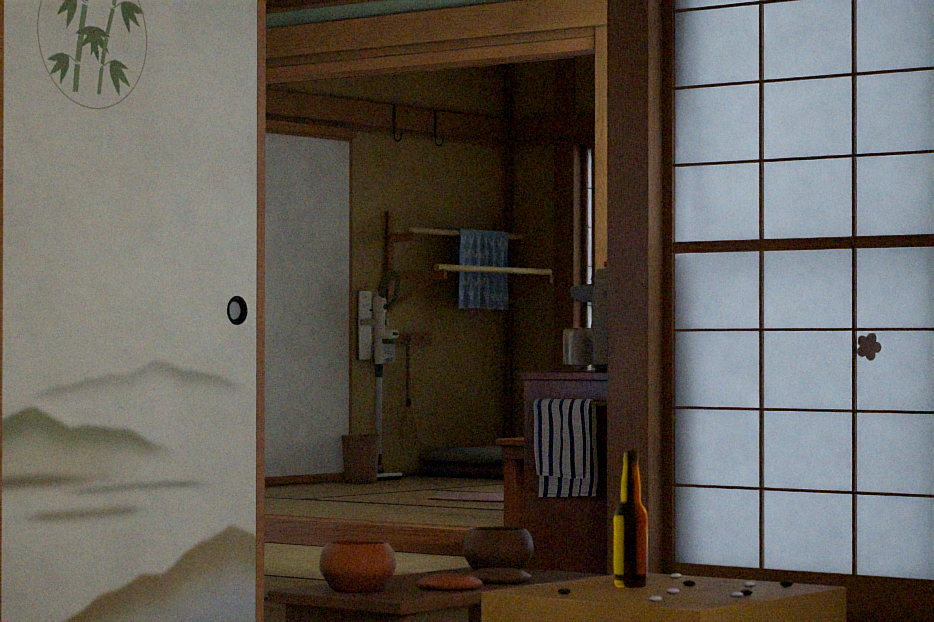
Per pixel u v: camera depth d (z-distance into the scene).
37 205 4.747
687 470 6.476
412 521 9.706
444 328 13.382
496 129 13.732
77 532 4.825
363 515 10.047
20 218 4.712
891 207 6.105
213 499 5.139
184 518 5.069
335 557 4.178
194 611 5.090
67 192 4.811
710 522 6.429
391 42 9.459
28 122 4.730
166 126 5.036
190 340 5.087
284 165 12.276
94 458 4.864
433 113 13.271
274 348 12.204
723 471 6.405
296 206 12.347
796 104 6.281
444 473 13.064
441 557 8.050
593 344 6.874
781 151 6.307
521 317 13.801
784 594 3.998
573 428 6.716
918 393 6.051
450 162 13.438
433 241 13.310
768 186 6.330
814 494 6.233
